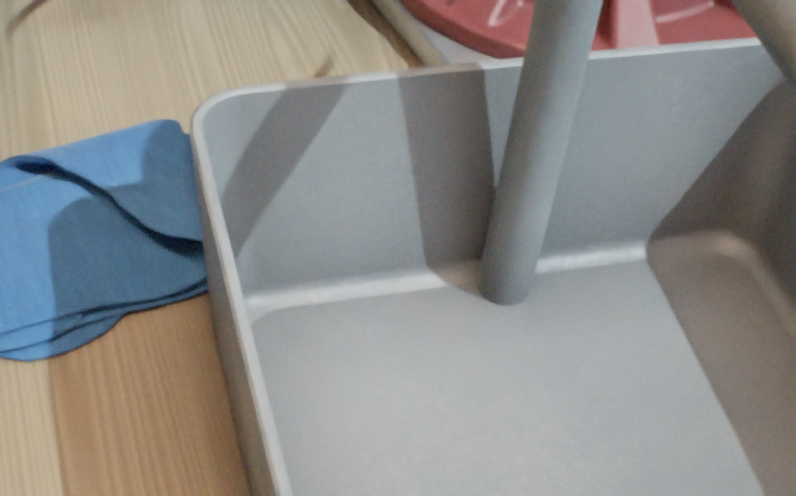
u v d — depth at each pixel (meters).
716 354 0.522
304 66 0.638
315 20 0.663
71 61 0.632
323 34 0.655
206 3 0.668
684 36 0.627
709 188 0.548
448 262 0.540
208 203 0.431
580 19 0.431
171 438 0.487
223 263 0.414
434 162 0.508
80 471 0.475
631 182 0.537
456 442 0.487
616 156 0.527
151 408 0.496
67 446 0.482
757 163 0.542
